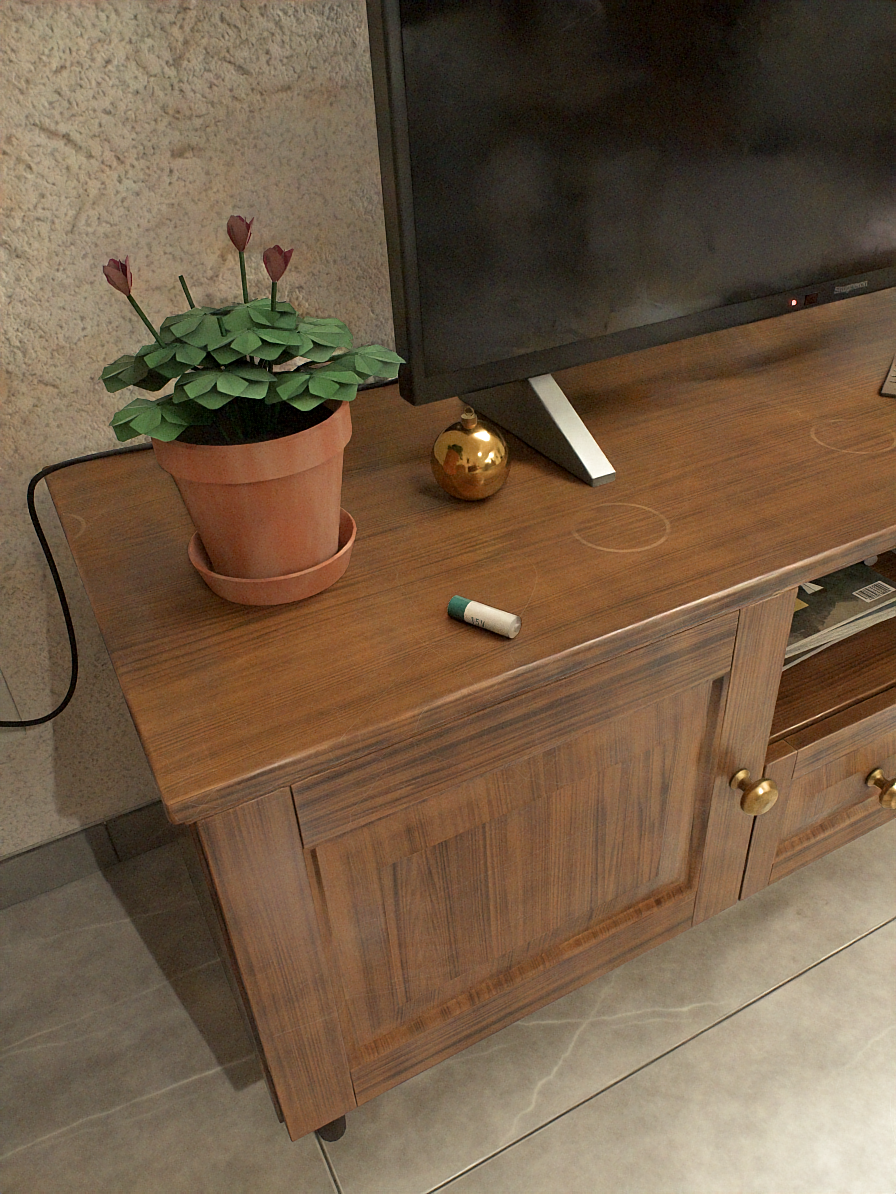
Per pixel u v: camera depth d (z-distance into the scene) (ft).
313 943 1.983
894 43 2.588
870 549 2.184
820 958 3.159
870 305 3.555
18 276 2.535
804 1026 2.962
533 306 2.456
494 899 2.226
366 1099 2.390
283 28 2.543
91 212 2.542
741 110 2.461
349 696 1.785
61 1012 3.145
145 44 2.413
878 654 2.865
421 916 2.122
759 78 2.440
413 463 2.621
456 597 1.960
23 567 2.936
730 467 2.495
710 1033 2.960
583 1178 2.627
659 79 2.307
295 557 2.027
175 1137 2.782
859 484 2.377
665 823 2.427
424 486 2.500
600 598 2.014
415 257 2.239
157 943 3.352
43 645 3.096
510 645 1.891
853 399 2.826
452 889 2.128
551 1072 2.883
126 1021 3.105
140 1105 2.867
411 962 2.192
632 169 2.395
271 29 2.530
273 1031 2.067
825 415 2.740
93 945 3.360
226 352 1.768
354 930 2.058
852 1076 2.823
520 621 1.908
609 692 2.039
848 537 2.167
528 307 2.450
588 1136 2.720
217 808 1.629
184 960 3.288
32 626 3.046
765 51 2.409
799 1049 2.901
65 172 2.468
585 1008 3.054
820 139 2.630
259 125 2.633
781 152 2.588
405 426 2.840
